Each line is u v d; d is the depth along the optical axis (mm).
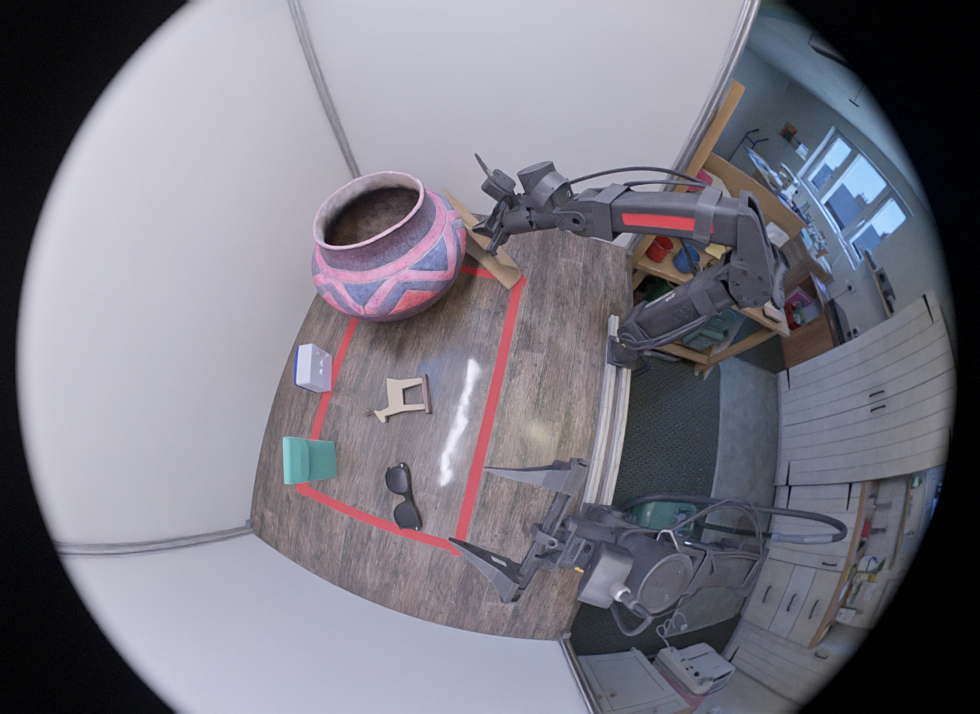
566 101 344
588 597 132
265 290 459
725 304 255
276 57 162
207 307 314
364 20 174
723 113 238
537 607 411
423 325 609
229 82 122
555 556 205
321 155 457
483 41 244
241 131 222
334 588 402
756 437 1280
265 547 414
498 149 499
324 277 418
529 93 346
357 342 597
